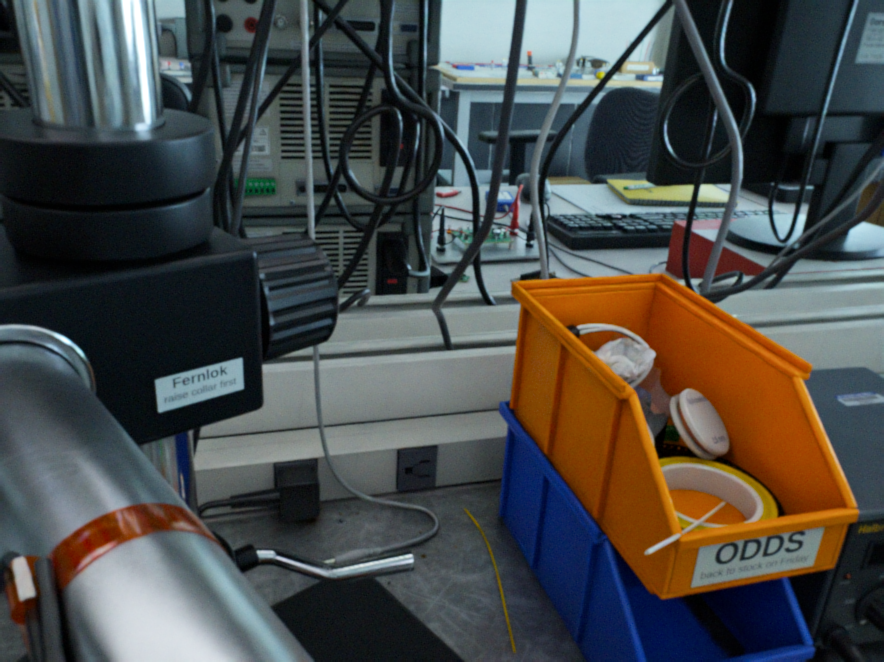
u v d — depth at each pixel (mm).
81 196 224
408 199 601
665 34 3803
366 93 671
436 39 729
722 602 489
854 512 384
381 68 603
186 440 292
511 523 553
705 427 452
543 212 681
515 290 500
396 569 351
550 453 478
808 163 856
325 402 588
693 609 489
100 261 235
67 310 230
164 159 231
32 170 221
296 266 293
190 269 249
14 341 221
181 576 139
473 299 737
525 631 475
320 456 559
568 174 3956
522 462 525
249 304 267
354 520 562
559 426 466
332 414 594
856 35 904
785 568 392
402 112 715
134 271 239
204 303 256
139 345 247
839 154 955
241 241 270
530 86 3075
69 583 142
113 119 232
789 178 995
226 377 271
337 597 456
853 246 974
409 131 731
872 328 714
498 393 629
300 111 735
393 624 439
